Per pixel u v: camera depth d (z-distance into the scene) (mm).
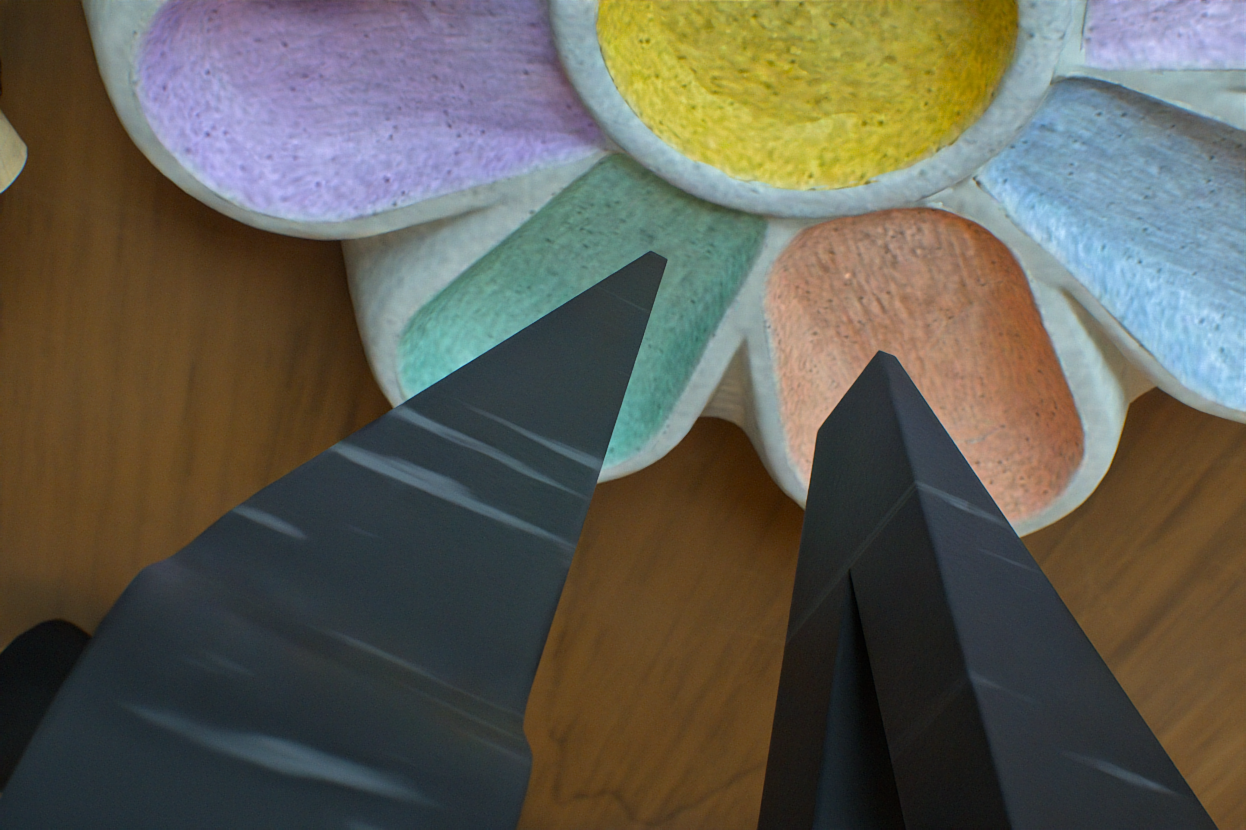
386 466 102
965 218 188
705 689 288
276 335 242
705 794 311
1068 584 258
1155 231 194
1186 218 193
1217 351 204
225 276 235
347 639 88
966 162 181
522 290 216
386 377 218
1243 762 284
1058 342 200
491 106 191
